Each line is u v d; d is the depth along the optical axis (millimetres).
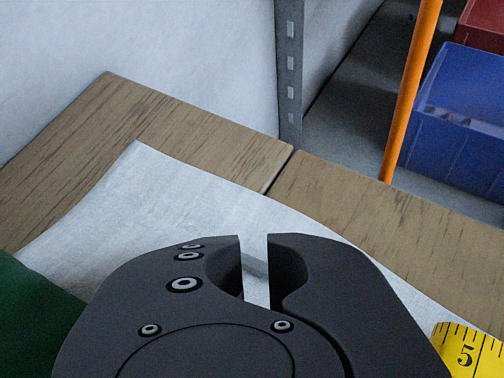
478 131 539
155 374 67
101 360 71
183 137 267
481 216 615
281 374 65
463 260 213
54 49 267
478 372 157
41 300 197
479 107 683
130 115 280
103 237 233
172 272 106
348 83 771
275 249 134
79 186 252
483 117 694
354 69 789
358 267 103
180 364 69
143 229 234
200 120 274
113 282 101
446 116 700
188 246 132
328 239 136
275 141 261
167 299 91
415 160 638
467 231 222
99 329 81
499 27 768
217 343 74
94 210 242
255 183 246
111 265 223
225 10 411
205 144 263
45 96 275
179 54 377
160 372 67
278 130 668
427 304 202
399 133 290
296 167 250
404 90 261
